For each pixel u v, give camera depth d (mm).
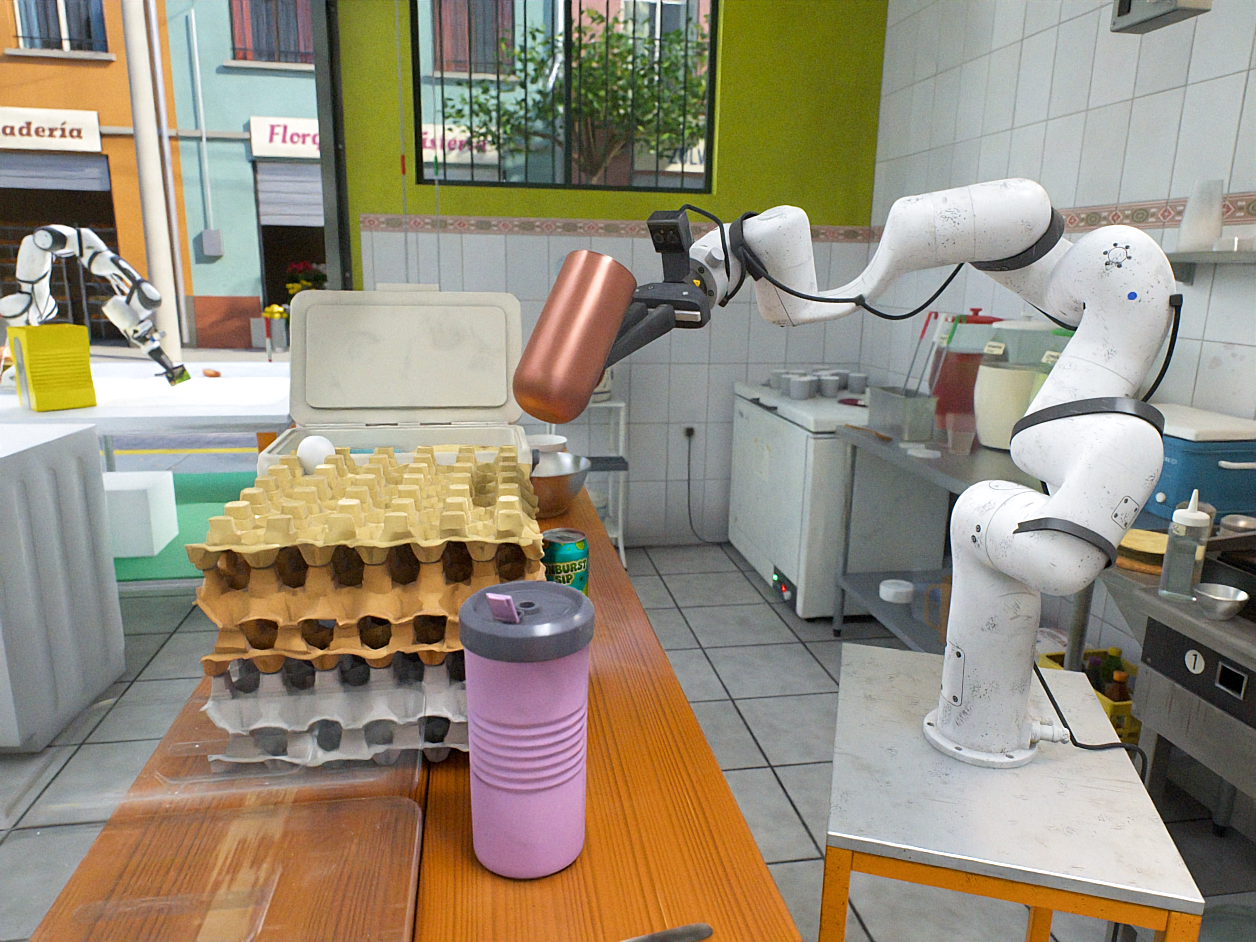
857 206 4234
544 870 659
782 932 614
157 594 3687
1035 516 865
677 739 862
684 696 950
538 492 1549
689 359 4267
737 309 4248
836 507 3365
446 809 745
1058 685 1161
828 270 4280
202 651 3161
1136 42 2529
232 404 3381
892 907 1954
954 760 978
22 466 2422
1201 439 1965
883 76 4095
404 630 762
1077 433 865
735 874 672
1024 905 1967
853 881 2034
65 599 2637
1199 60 2311
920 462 2633
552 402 786
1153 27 1467
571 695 638
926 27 3697
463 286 4006
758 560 3963
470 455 976
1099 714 1086
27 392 3157
